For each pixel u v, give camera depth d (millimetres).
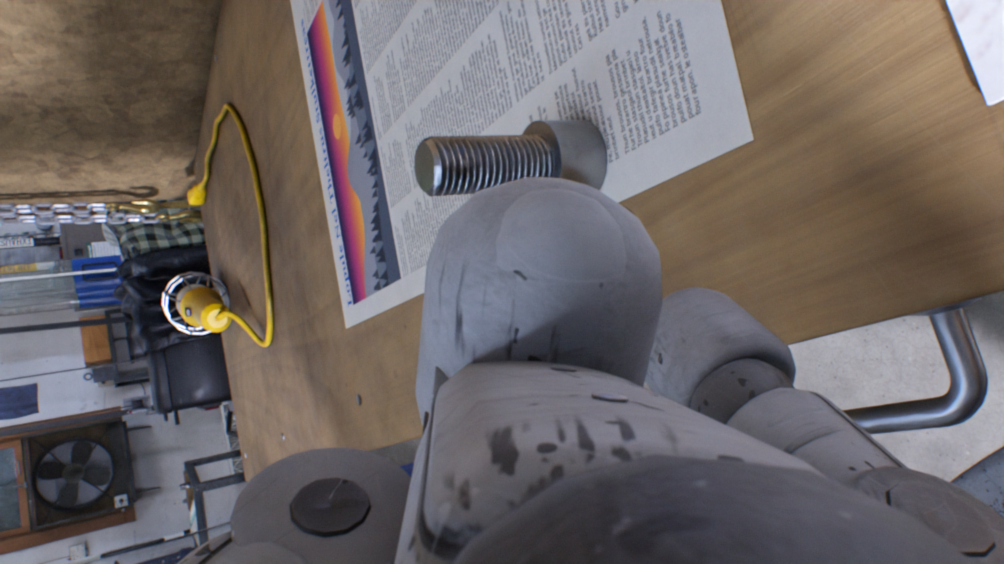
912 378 1087
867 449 102
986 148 146
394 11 402
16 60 877
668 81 222
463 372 61
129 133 1111
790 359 128
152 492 5339
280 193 702
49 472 5051
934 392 1060
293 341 729
